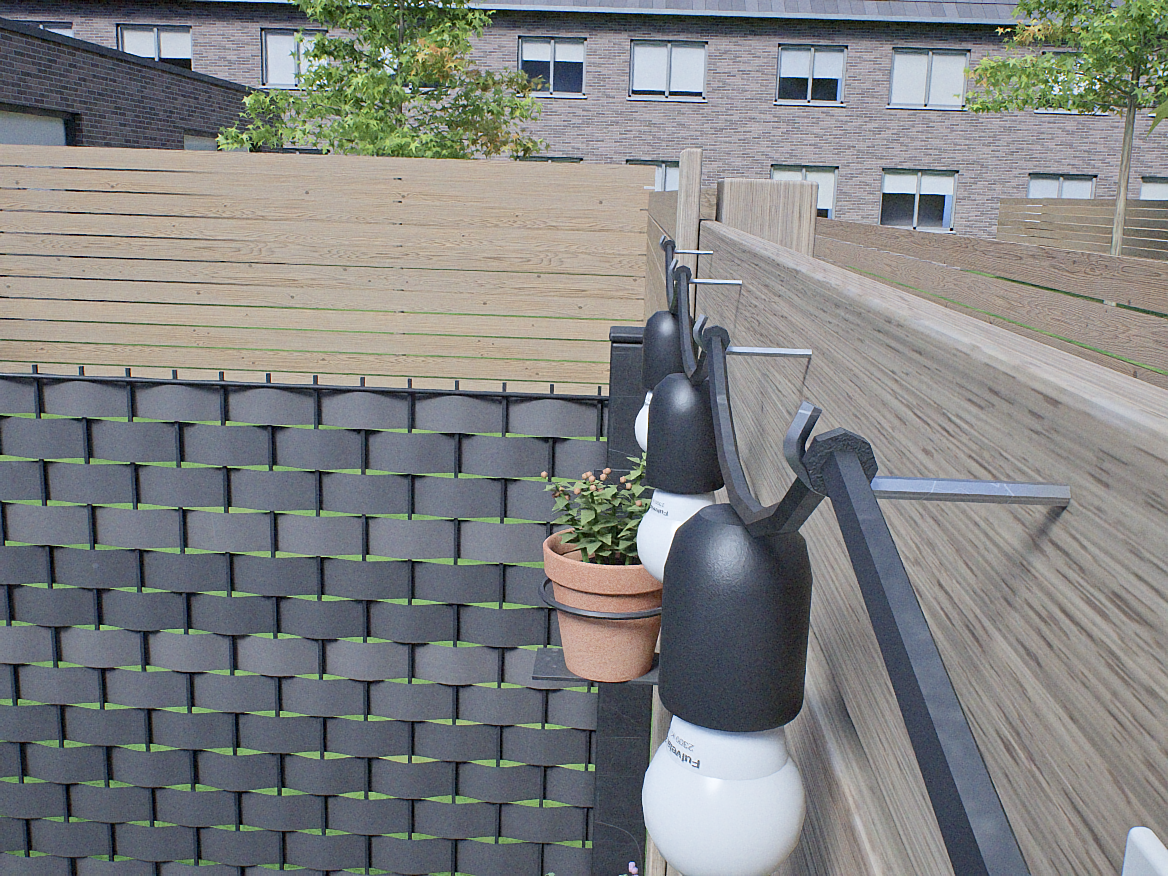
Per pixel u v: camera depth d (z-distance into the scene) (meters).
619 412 1.176
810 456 0.165
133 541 1.245
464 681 1.267
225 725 1.296
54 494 1.246
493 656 1.270
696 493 0.542
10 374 1.208
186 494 1.233
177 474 1.228
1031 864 0.179
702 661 0.288
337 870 1.330
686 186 1.050
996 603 0.200
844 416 0.342
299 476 1.230
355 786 1.307
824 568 0.365
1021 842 0.184
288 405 1.211
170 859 1.329
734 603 0.282
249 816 1.319
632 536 0.917
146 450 1.225
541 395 1.194
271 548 1.245
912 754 0.251
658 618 0.930
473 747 1.287
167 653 1.275
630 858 1.282
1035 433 0.185
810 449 0.167
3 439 1.236
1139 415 0.152
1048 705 0.175
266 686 1.284
